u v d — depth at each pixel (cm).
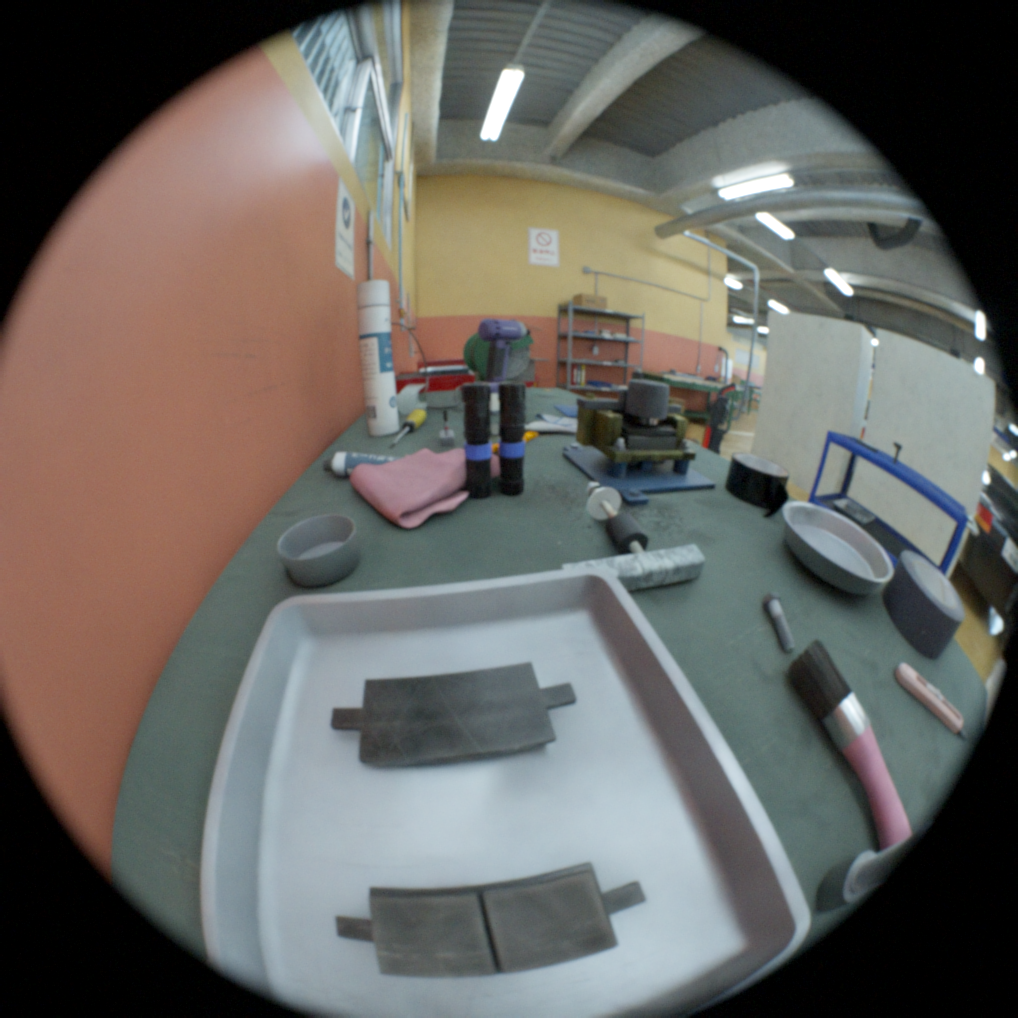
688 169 207.3
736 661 15.3
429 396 112.4
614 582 18.5
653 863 6.7
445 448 52.6
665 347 446.1
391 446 53.9
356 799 9.6
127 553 12.4
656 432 38.6
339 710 12.1
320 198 37.5
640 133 190.3
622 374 460.9
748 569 23.0
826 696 9.5
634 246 355.5
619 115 160.7
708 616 19.0
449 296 368.5
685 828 7.7
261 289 28.6
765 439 291.1
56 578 5.3
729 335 1425.0
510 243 340.8
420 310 371.3
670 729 11.4
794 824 5.5
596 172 269.2
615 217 328.3
